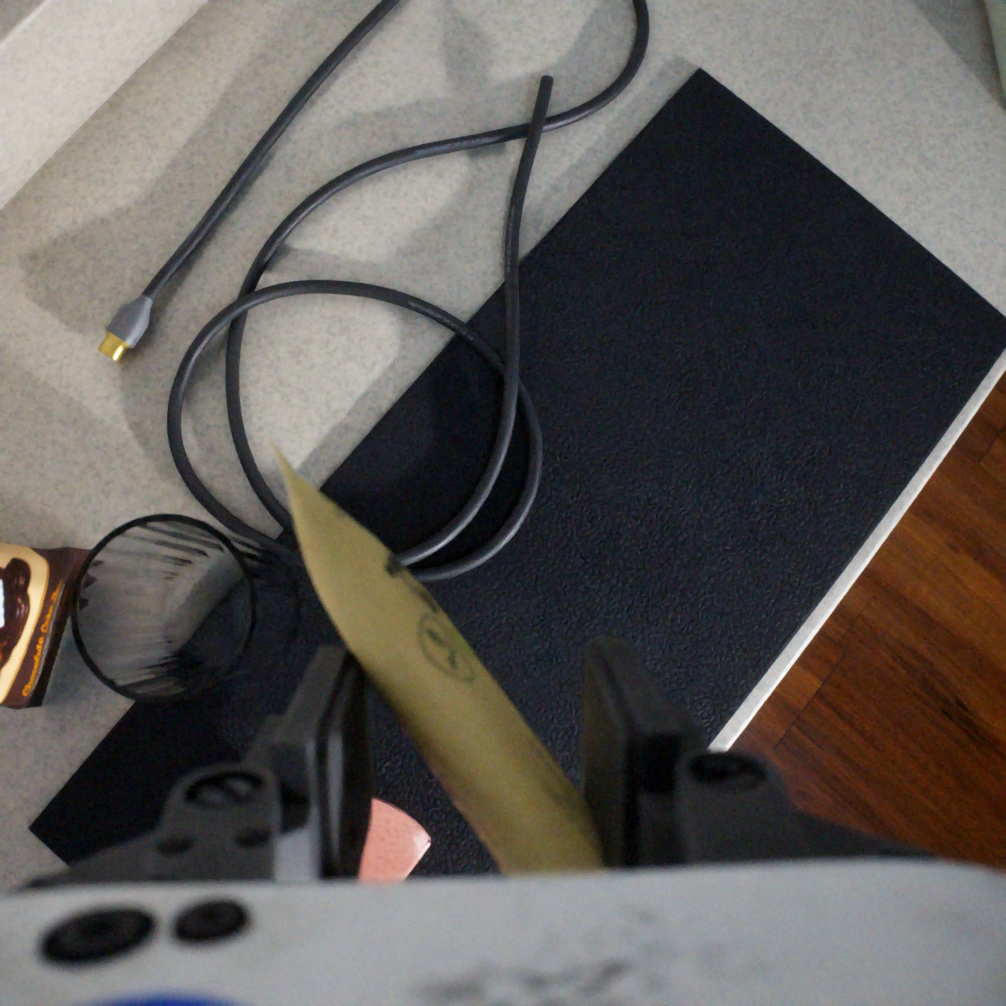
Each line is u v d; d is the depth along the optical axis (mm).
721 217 412
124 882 85
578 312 404
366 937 56
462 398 397
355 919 59
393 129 415
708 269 409
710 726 383
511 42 423
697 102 419
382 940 56
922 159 424
